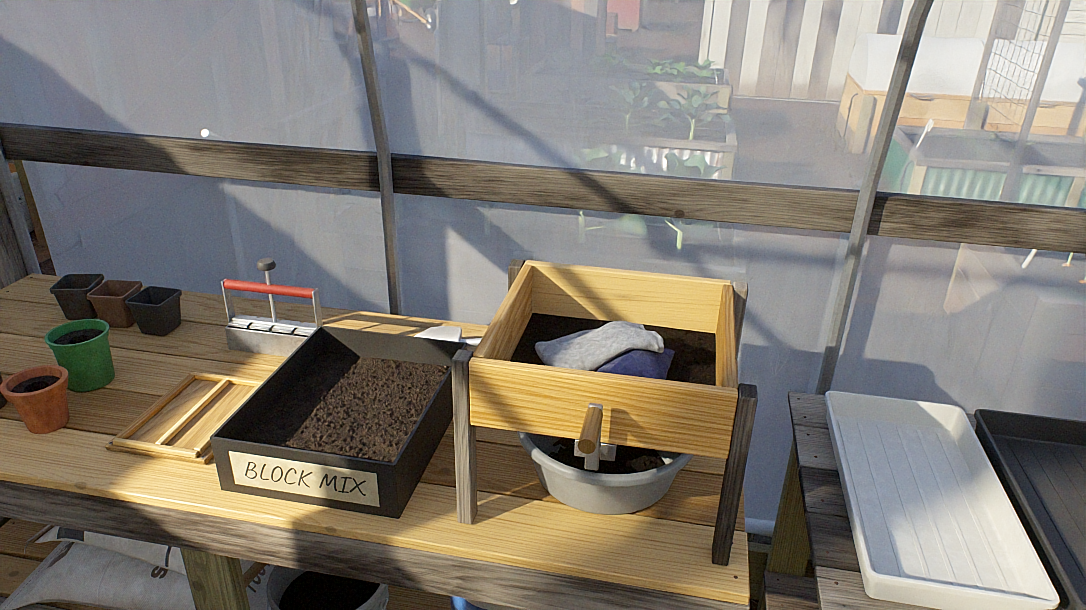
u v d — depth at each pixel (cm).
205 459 134.7
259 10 603.8
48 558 191.1
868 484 146.3
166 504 127.7
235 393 153.3
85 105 437.2
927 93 634.0
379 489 122.0
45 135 198.7
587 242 345.8
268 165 189.9
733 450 106.7
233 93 575.8
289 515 124.4
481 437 144.3
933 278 431.6
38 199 429.4
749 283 420.2
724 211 172.4
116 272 414.6
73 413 148.4
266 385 139.6
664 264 315.1
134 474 132.6
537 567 117.4
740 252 327.8
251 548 128.4
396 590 184.9
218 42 547.3
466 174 180.6
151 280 407.0
